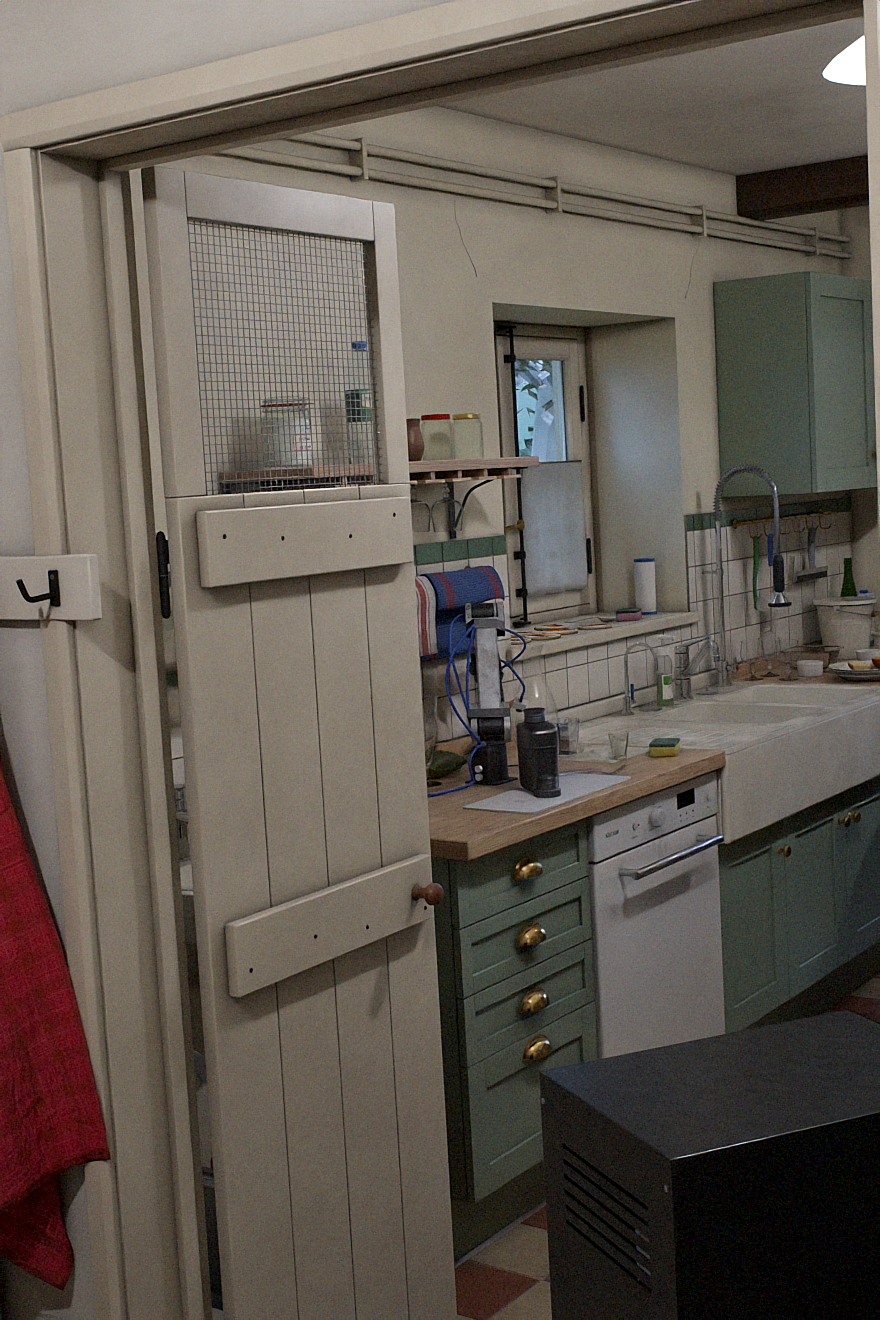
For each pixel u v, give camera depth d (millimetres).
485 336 4503
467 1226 3593
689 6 1592
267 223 2385
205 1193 2487
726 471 5571
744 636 5727
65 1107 2232
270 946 2381
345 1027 2553
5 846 2175
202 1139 3696
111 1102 2222
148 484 2252
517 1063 3617
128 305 2201
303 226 2448
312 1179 2495
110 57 2009
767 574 5861
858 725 4949
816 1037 2553
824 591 6244
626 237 5080
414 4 1755
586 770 4024
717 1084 2384
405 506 2623
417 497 4276
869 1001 5127
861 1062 2438
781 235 5927
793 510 6019
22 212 2104
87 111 2020
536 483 5243
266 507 2363
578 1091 2387
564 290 4810
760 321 5443
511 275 4596
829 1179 2230
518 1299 3406
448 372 4373
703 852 4252
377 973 2616
